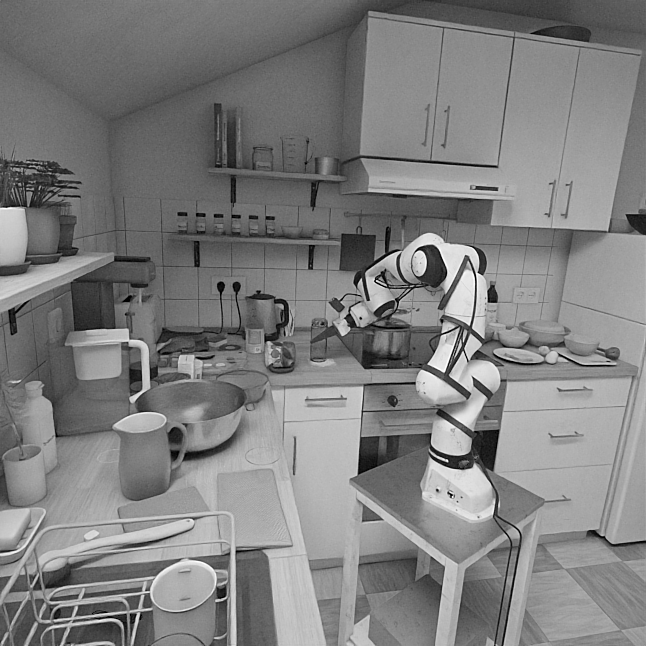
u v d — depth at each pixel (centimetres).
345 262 211.6
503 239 232.6
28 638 58.6
